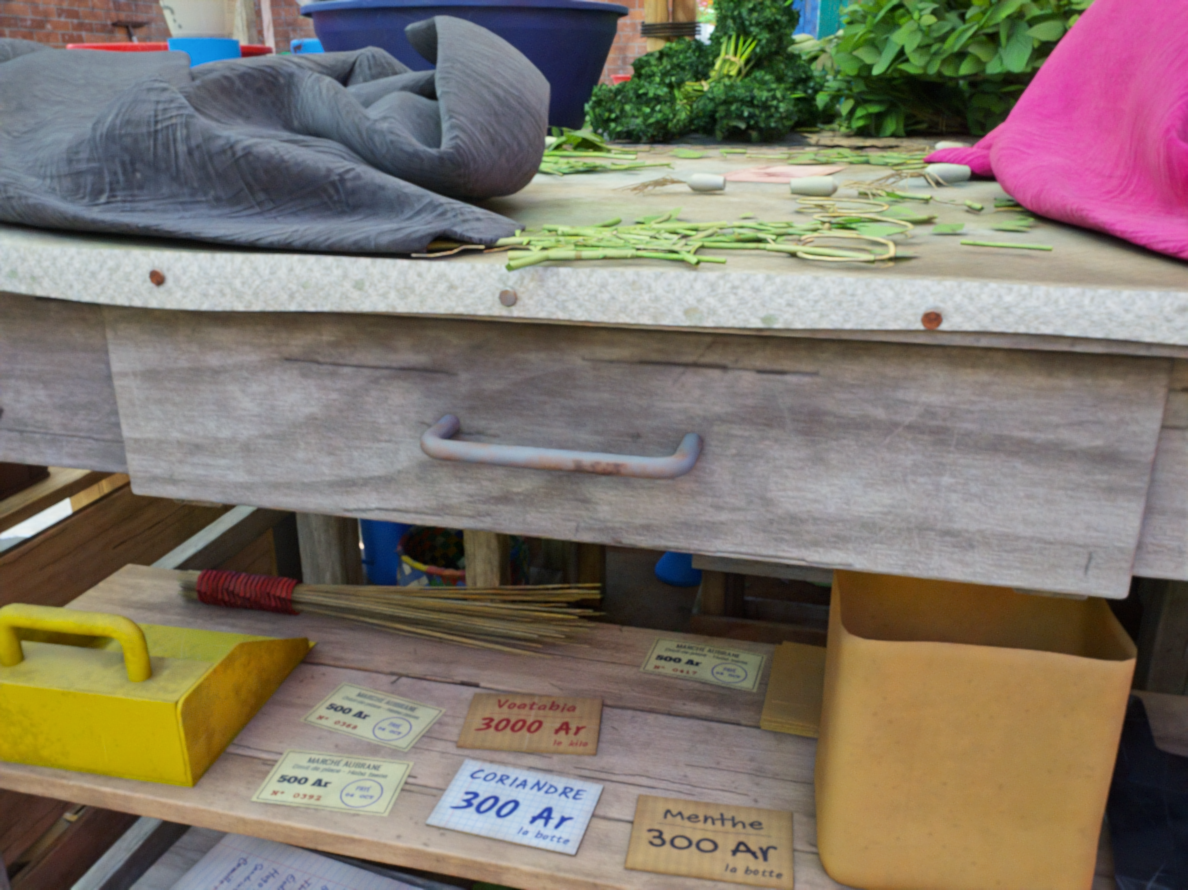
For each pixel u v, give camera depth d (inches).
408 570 55.29
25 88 22.18
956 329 14.12
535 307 15.62
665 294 15.07
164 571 34.58
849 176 29.38
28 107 21.72
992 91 42.73
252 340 18.39
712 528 17.34
